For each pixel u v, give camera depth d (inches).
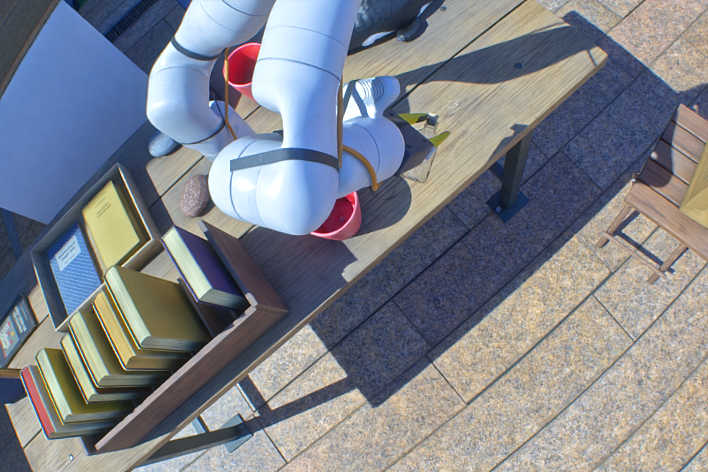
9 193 55.93
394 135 18.46
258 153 12.93
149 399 28.67
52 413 25.97
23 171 57.01
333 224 33.25
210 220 36.27
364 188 33.70
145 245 35.20
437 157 32.92
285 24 12.77
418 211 32.30
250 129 30.78
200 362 28.89
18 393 36.68
